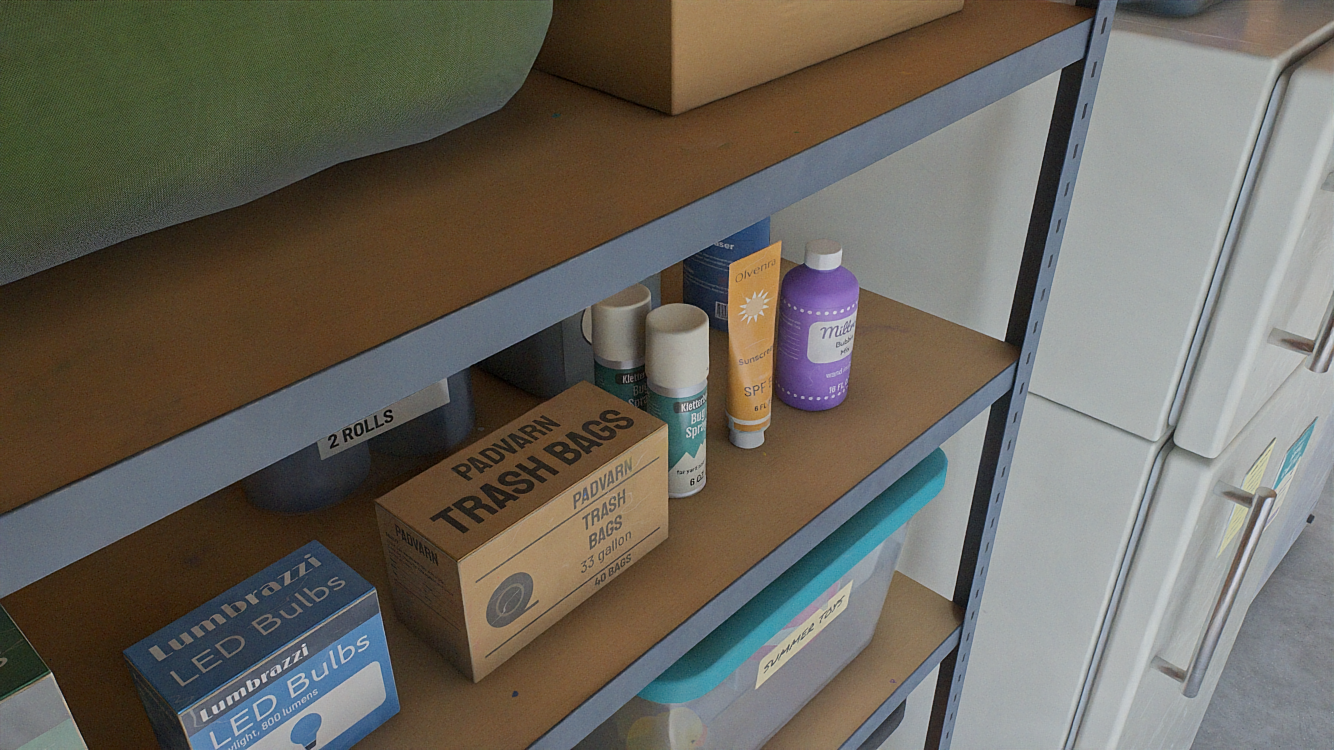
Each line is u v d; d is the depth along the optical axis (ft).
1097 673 4.795
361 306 1.745
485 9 2.113
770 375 3.180
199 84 1.745
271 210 2.065
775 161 2.223
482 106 2.325
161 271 1.860
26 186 1.622
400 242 1.940
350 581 2.279
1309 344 3.697
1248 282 3.628
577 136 2.368
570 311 1.920
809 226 4.870
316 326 1.694
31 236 1.694
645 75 2.467
